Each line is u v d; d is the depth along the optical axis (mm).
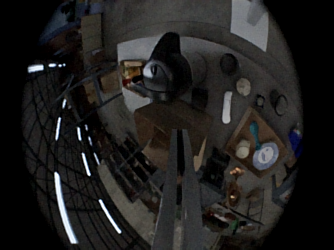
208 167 467
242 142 330
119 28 1480
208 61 346
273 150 186
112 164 3593
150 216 2347
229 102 345
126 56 726
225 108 373
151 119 387
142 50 574
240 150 327
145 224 2116
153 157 608
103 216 4995
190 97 516
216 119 454
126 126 4087
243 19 288
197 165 333
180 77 198
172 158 55
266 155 231
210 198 334
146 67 224
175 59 188
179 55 211
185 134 69
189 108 500
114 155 3922
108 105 5177
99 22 1609
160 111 454
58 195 814
